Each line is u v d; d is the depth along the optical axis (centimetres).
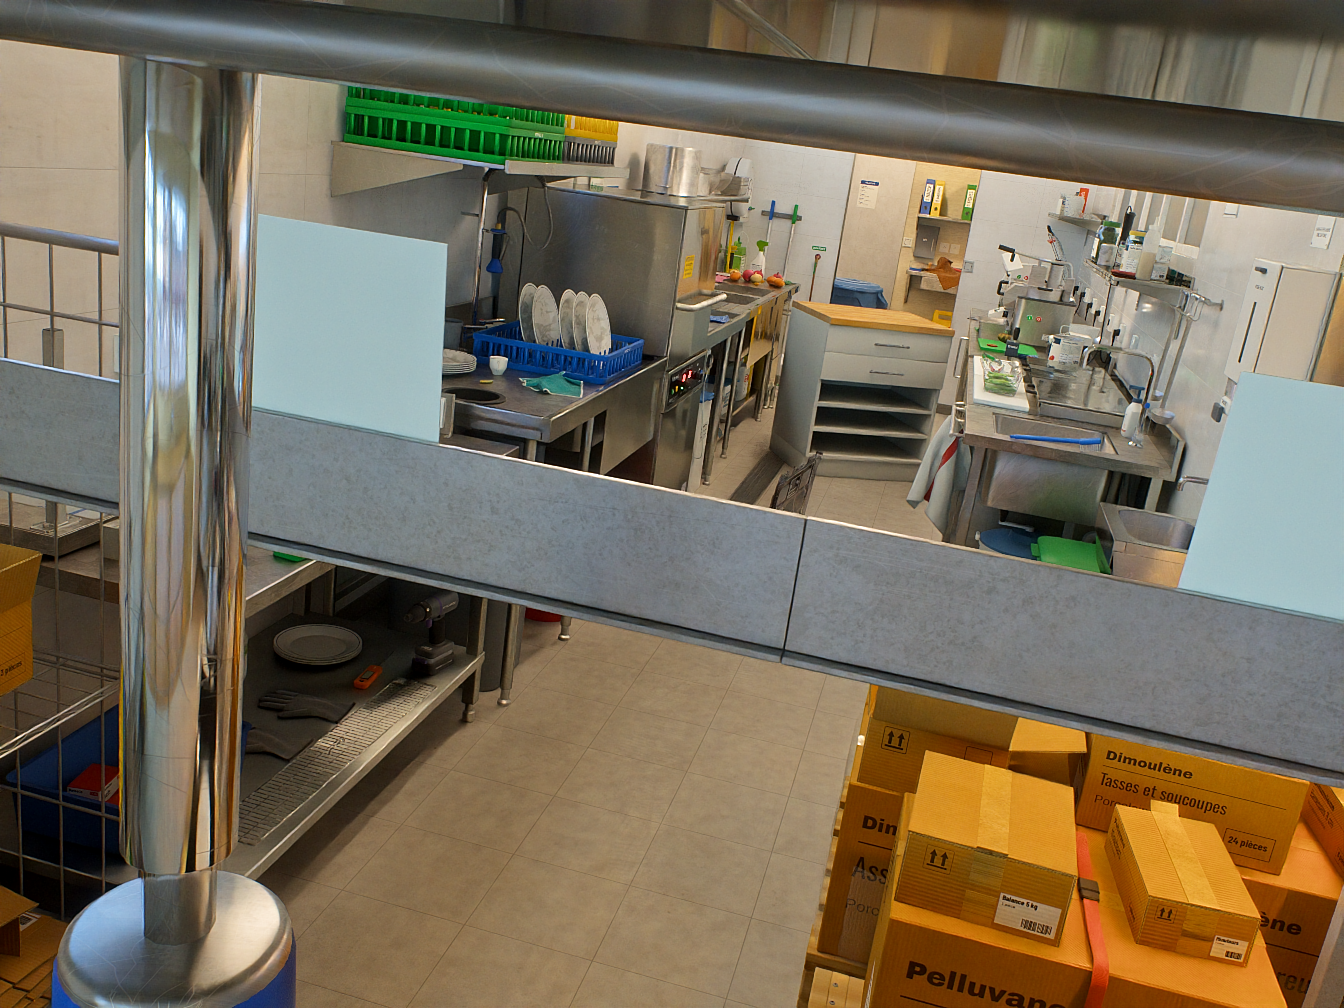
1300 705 46.2
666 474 499.2
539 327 430.2
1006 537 445.6
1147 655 47.2
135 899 31.5
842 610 49.8
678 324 469.0
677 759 349.3
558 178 442.2
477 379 389.6
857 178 1375.7
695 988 254.6
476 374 397.1
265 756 279.5
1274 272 277.7
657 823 314.8
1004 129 19.0
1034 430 453.8
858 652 50.1
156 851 28.5
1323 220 293.2
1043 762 257.2
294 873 274.3
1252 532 45.4
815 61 20.0
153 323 24.9
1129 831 205.8
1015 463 418.2
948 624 48.9
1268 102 21.9
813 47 23.2
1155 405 468.3
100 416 56.5
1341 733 46.1
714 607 51.2
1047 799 204.6
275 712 300.0
